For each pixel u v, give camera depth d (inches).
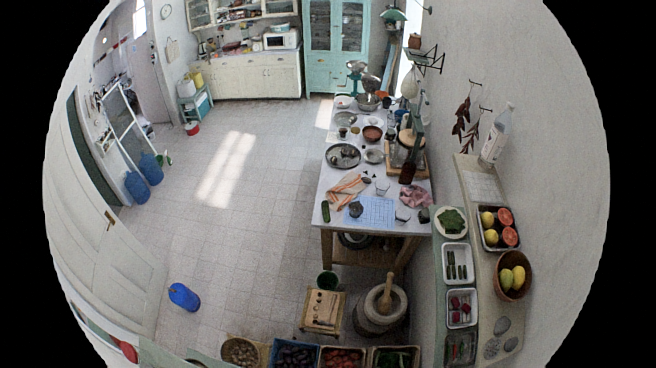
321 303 64.24
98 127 68.85
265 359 53.59
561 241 14.85
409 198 59.79
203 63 132.12
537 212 20.94
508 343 15.59
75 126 54.92
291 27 128.59
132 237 61.02
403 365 48.50
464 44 40.78
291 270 84.62
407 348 53.74
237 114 145.95
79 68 33.47
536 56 17.23
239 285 80.22
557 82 14.09
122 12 89.61
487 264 23.09
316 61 133.11
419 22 98.14
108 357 7.38
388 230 56.13
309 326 60.50
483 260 23.47
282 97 152.79
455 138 50.34
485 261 23.36
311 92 160.01
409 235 61.28
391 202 61.00
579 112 10.49
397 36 124.06
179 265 83.34
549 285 14.94
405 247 66.98
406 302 57.78
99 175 80.67
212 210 100.62
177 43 111.52
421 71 78.27
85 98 51.87
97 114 65.80
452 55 48.67
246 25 131.03
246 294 78.20
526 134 23.83
